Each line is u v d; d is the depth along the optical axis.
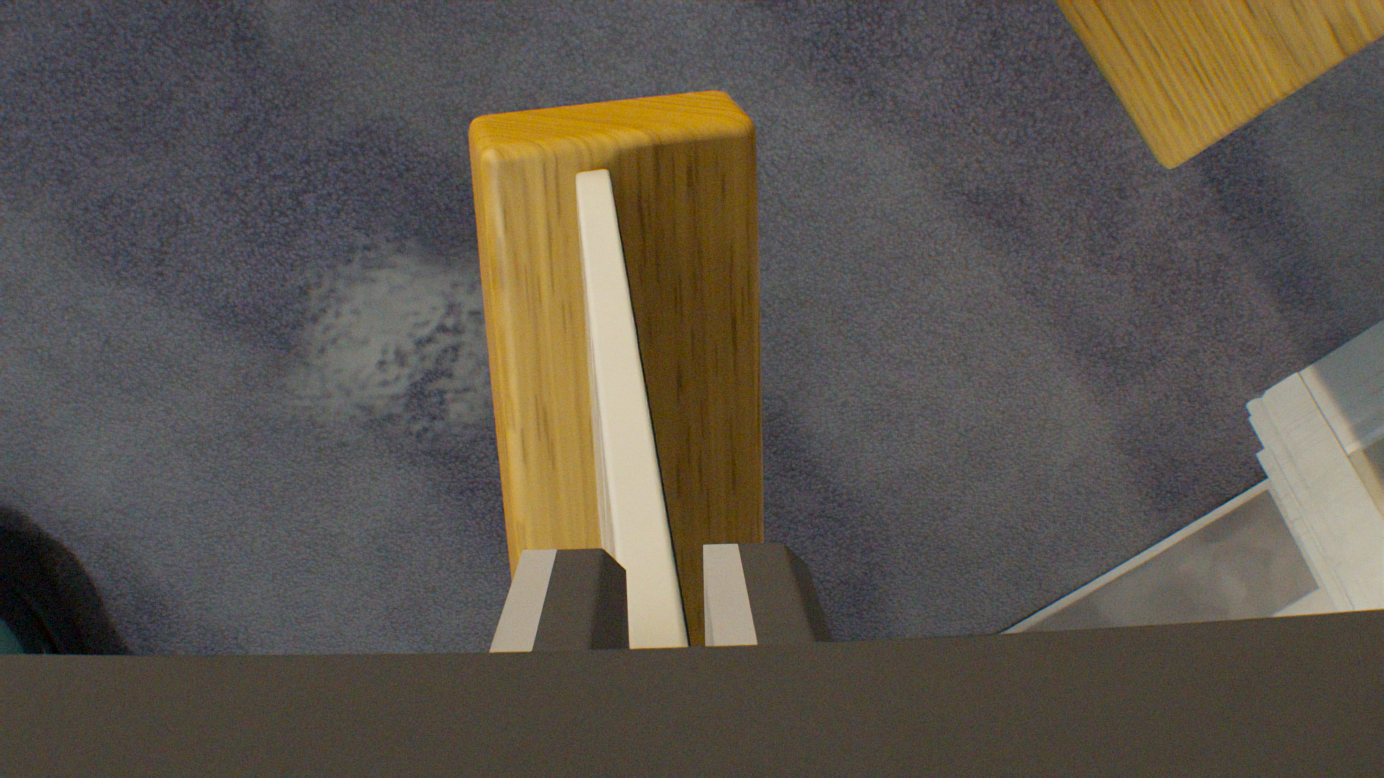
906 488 1.539
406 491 1.515
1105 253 1.402
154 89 1.274
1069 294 1.424
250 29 1.250
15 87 1.264
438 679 0.078
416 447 1.487
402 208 1.348
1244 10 0.429
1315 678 0.074
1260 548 1.490
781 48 1.282
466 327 1.417
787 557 0.139
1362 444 1.385
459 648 1.630
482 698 0.076
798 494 1.537
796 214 1.368
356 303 1.396
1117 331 1.448
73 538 1.531
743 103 1.308
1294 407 1.455
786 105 1.311
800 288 1.409
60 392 1.435
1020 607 1.633
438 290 1.394
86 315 1.391
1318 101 1.323
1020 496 1.551
